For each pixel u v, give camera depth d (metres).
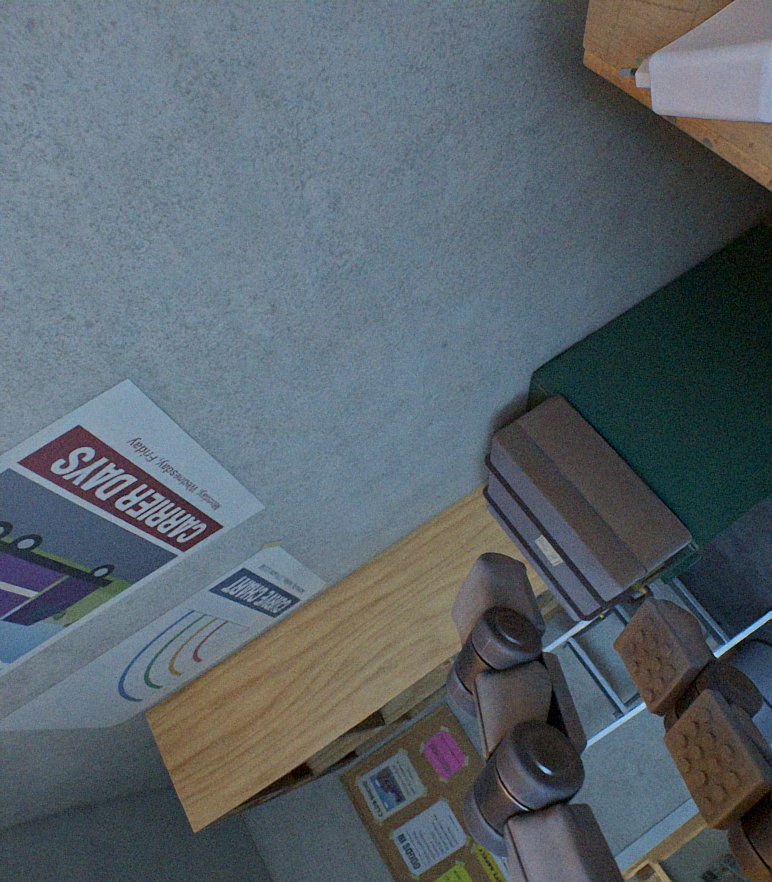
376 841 2.587
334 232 0.557
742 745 0.104
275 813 2.713
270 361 0.649
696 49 0.225
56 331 0.474
